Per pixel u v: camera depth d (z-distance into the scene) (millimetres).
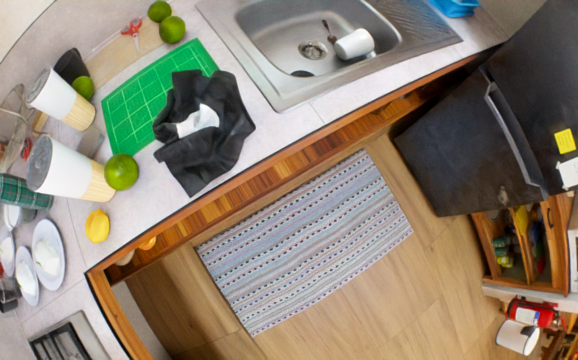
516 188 553
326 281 1177
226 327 1092
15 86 287
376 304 1155
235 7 473
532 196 476
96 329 320
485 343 1033
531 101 362
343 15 590
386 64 435
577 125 195
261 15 537
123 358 311
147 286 1125
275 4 520
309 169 860
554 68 208
